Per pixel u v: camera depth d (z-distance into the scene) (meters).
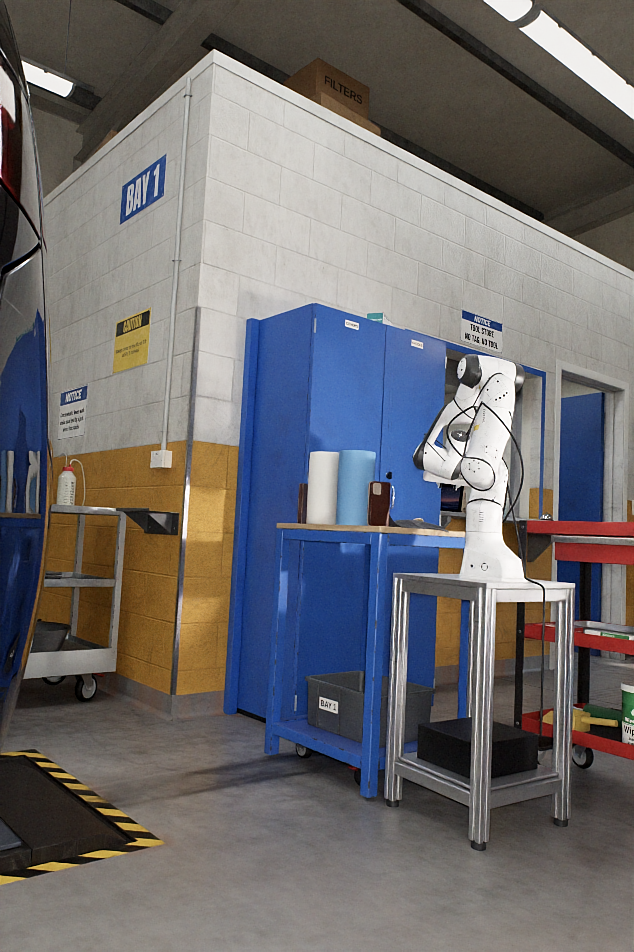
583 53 4.355
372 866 1.848
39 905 1.581
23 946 1.426
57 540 4.332
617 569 5.624
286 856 1.880
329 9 5.589
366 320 3.356
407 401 3.511
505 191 8.160
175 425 3.371
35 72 4.807
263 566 3.278
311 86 4.636
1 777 2.242
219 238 3.401
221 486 3.364
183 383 3.350
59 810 2.008
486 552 2.220
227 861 1.835
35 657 3.214
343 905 1.646
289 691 3.059
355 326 3.311
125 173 4.068
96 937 1.469
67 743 2.750
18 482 0.641
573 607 2.237
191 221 3.434
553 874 1.856
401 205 4.187
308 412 3.137
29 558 0.693
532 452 5.020
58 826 1.902
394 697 2.286
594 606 5.694
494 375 2.304
